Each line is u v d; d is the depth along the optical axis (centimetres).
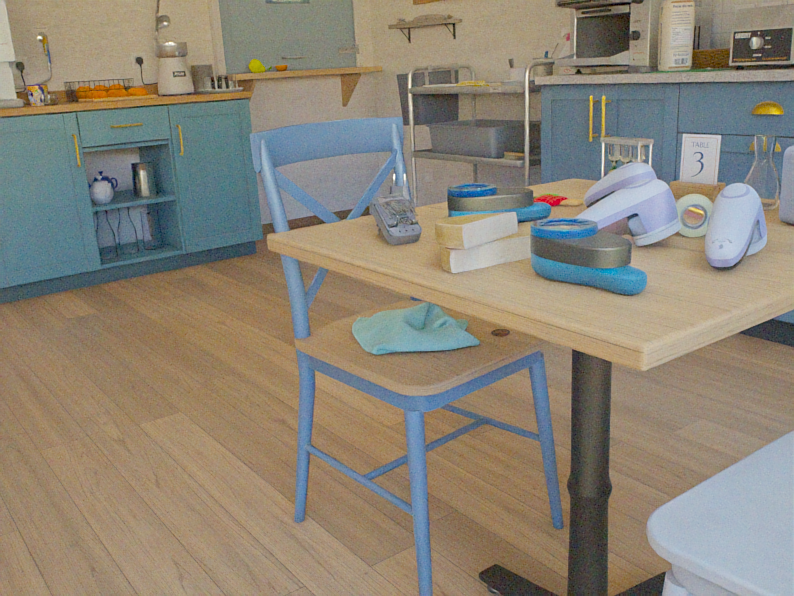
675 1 278.9
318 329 166.6
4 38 355.9
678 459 197.3
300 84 491.1
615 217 100.1
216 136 410.0
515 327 80.6
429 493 188.0
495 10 421.3
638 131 290.9
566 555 162.0
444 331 151.9
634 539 166.0
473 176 443.2
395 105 509.2
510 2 411.6
